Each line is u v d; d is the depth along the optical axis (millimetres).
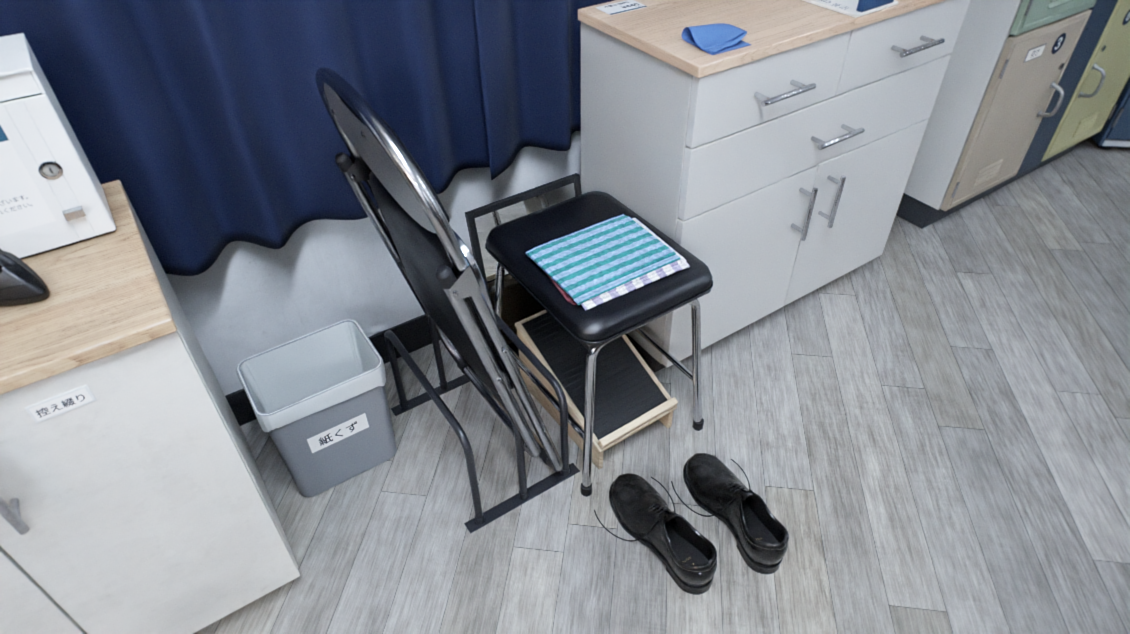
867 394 1751
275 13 1197
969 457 1603
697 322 1461
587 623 1327
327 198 1431
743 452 1622
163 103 1193
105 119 1125
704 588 1355
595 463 1593
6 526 944
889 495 1530
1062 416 1690
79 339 875
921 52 1615
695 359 1529
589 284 1308
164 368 948
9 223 965
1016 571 1394
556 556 1432
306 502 1538
